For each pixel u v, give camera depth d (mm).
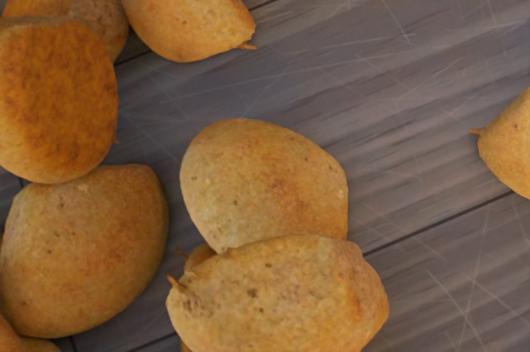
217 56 586
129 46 588
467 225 558
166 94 580
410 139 572
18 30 456
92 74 506
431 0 595
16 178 567
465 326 543
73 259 497
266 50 587
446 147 571
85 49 500
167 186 565
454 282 550
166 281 551
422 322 544
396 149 570
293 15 593
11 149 464
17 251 498
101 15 538
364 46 587
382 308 471
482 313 545
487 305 546
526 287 549
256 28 591
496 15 592
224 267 436
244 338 425
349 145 571
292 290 434
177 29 520
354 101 578
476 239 556
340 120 575
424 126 574
